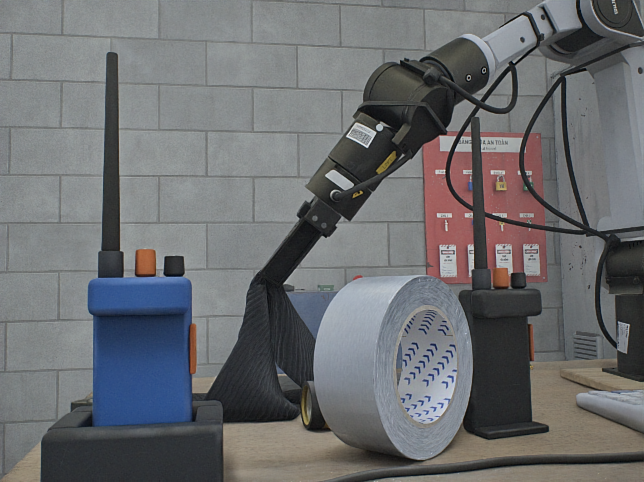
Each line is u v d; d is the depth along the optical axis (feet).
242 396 1.800
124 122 8.881
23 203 8.582
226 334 8.872
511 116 9.822
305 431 1.690
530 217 9.682
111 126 1.260
